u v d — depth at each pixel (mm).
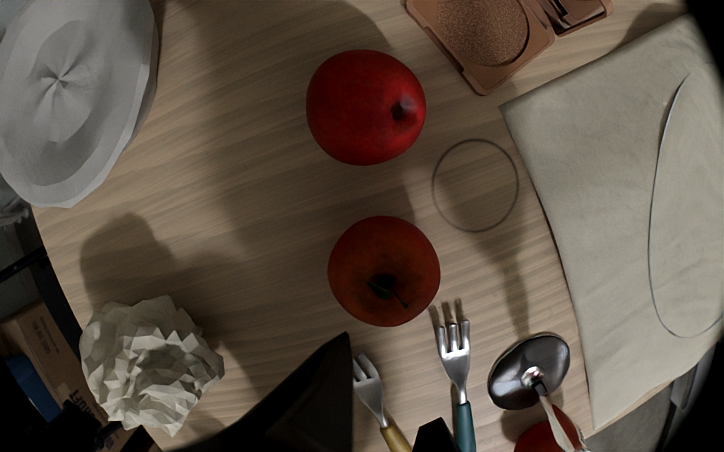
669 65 169
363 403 253
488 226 222
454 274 229
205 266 242
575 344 232
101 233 246
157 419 184
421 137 216
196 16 211
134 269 248
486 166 215
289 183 227
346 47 209
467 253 226
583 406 243
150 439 1071
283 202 229
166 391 183
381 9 203
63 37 165
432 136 215
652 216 188
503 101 207
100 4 149
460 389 233
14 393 440
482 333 235
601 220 200
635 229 194
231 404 264
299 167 225
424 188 221
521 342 233
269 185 228
